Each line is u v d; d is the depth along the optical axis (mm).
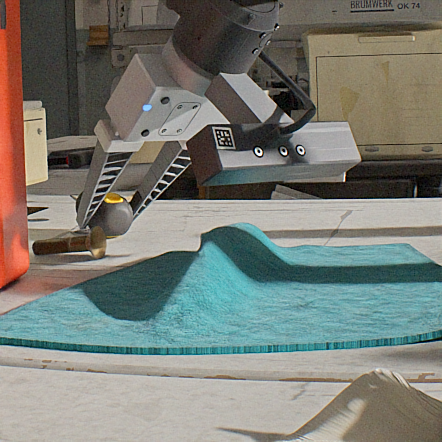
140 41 1684
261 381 410
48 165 1451
